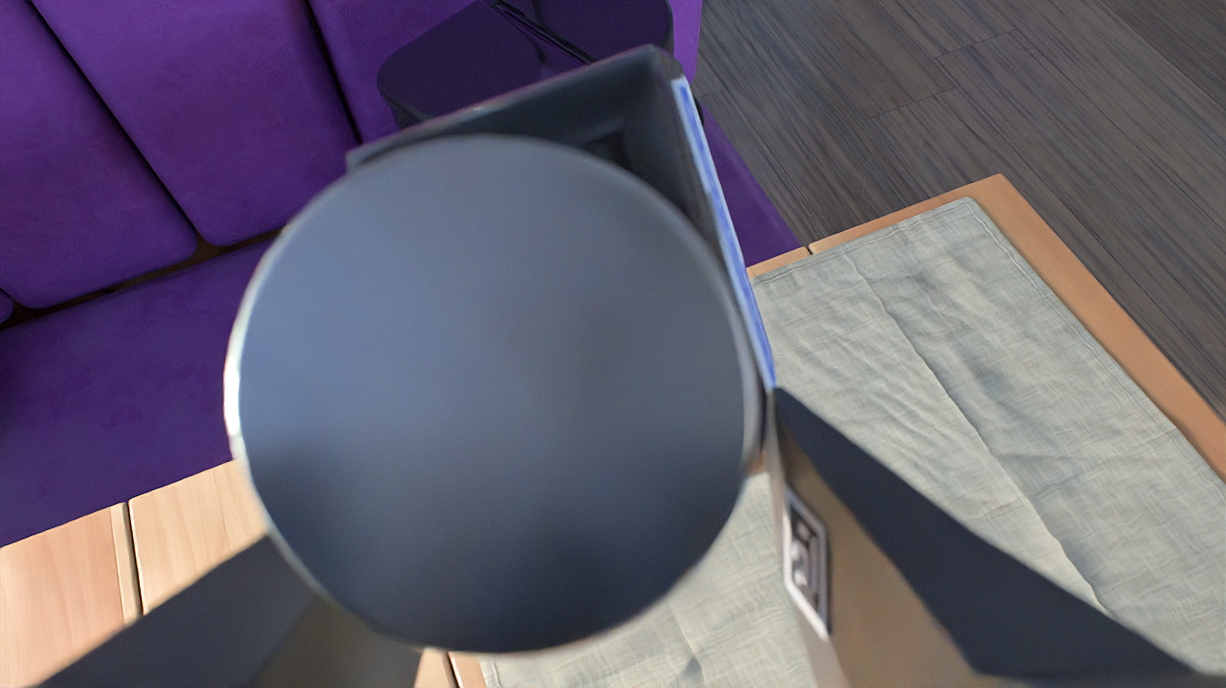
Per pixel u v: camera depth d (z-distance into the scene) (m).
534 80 0.701
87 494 0.893
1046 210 1.574
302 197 1.016
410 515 0.075
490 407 0.074
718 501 0.074
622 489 0.074
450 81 0.706
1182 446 0.527
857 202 1.611
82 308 1.016
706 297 0.071
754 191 1.040
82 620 0.519
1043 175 1.615
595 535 0.075
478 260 0.072
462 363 0.073
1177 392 0.546
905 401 0.554
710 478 0.074
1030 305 0.584
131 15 0.759
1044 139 1.658
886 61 1.791
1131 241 1.528
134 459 0.910
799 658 0.480
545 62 0.710
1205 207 1.554
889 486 0.099
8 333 1.005
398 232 0.072
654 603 0.075
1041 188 1.600
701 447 0.073
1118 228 1.544
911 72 1.770
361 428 0.075
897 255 0.611
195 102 0.856
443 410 0.074
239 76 0.850
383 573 0.076
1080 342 0.567
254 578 0.085
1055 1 1.847
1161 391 0.547
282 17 0.817
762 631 0.488
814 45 1.829
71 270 0.974
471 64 0.715
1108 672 0.071
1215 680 0.063
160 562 0.534
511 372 0.073
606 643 0.491
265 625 0.078
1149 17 1.804
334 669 0.087
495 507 0.075
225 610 0.080
